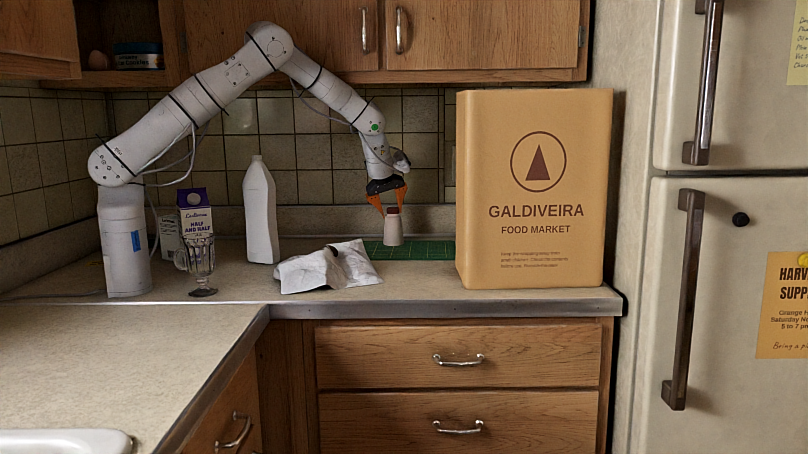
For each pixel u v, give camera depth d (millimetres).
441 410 1263
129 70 1488
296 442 1300
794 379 1113
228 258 1549
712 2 920
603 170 1204
